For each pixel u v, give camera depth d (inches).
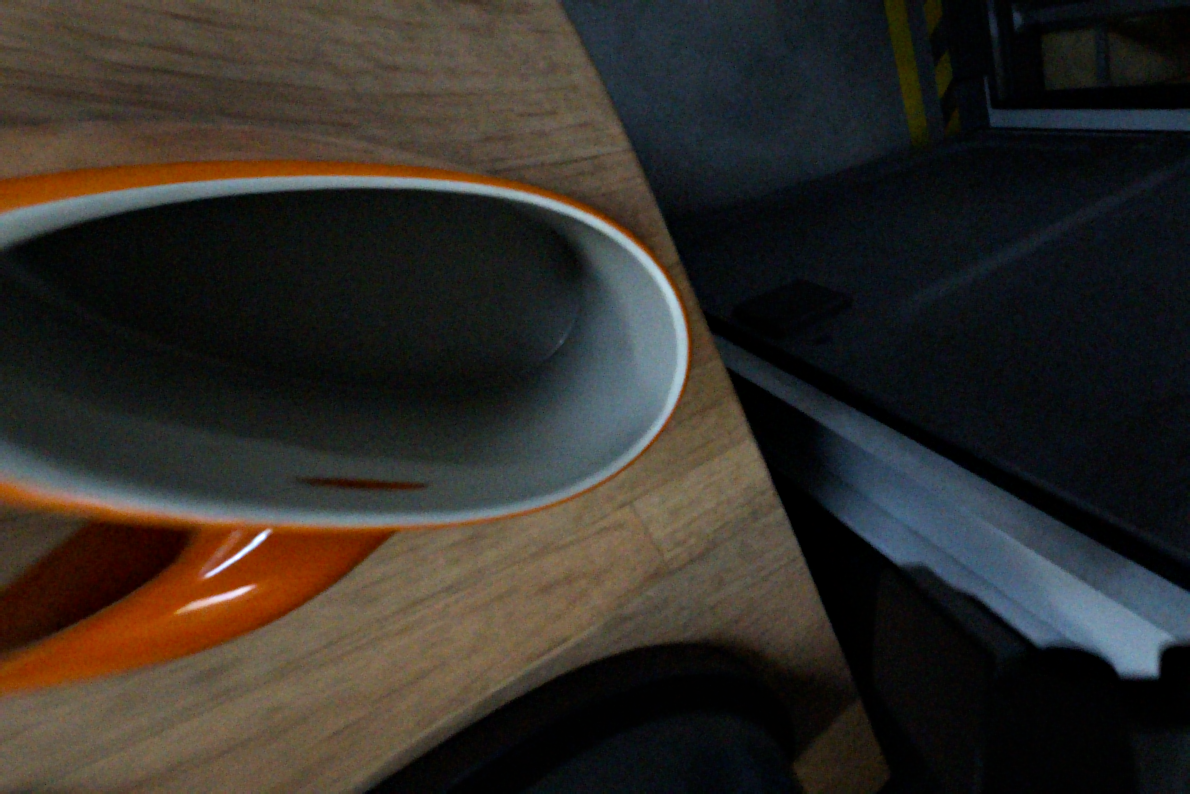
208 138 5.89
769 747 11.28
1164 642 10.74
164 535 6.71
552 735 10.12
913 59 51.06
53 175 4.62
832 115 47.31
